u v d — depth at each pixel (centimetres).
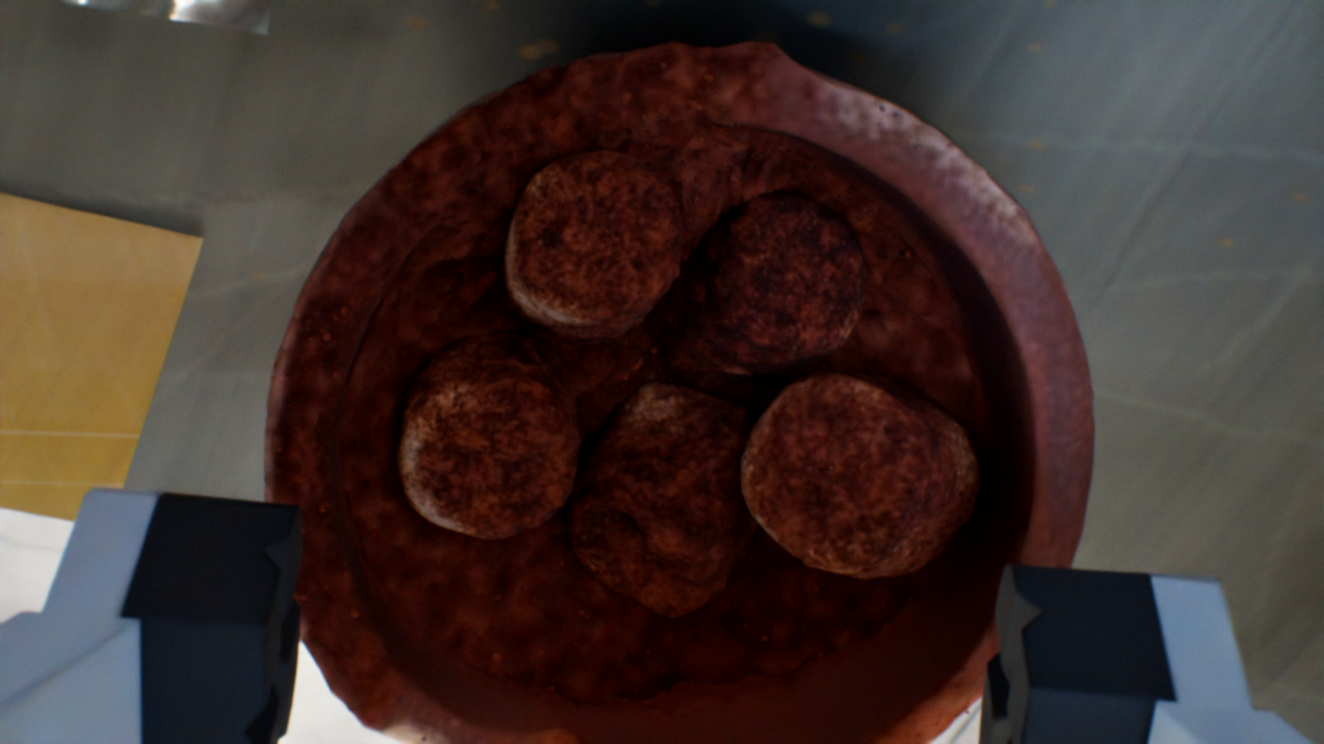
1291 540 28.3
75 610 18.6
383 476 23.0
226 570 19.1
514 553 23.8
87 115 23.9
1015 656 19.8
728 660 24.3
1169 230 24.9
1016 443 23.0
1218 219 24.8
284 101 23.8
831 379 22.6
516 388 22.3
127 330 26.0
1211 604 19.6
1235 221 24.8
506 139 21.6
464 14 23.0
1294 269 25.3
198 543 19.4
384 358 22.7
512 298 22.6
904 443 22.3
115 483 27.7
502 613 23.8
